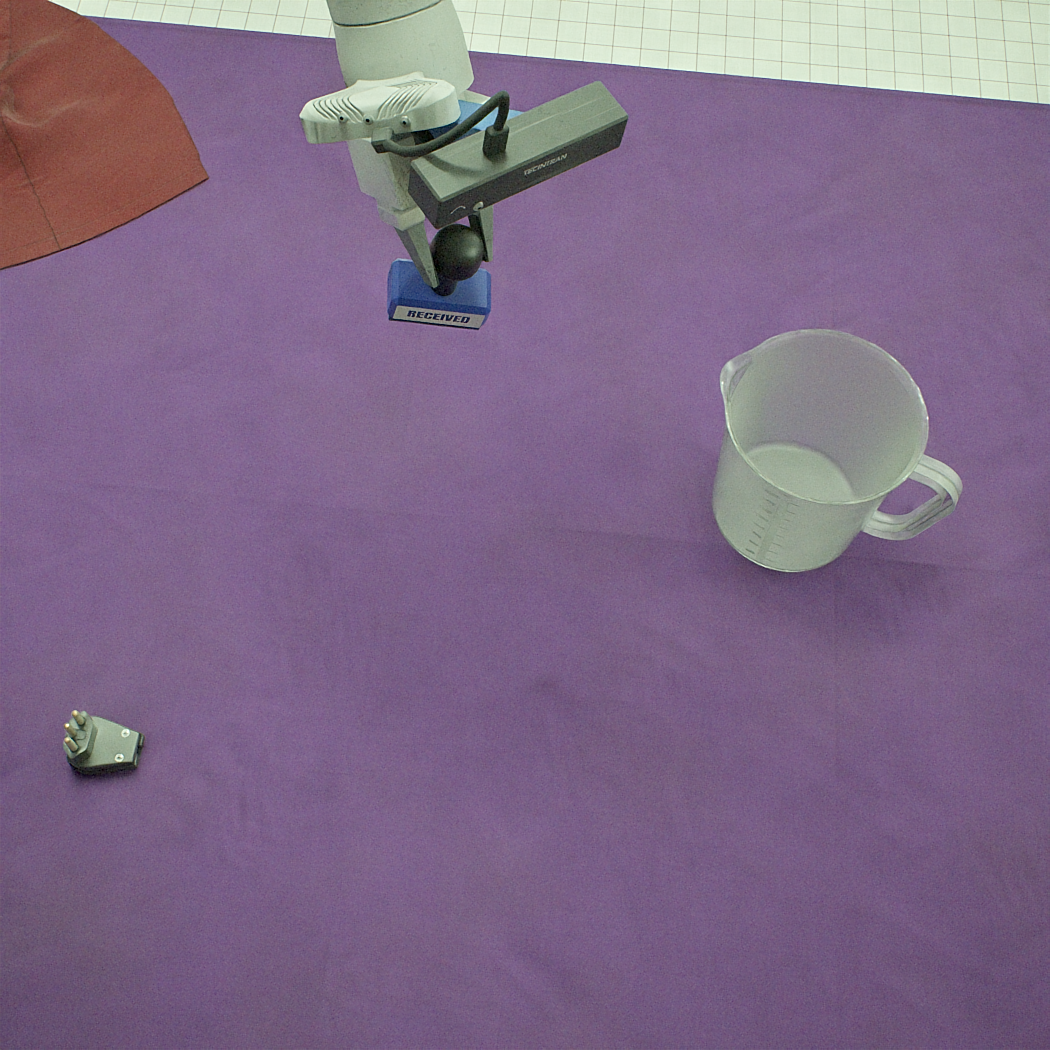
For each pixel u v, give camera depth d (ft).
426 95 2.425
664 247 4.374
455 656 3.746
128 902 3.433
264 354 4.153
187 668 3.707
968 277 4.358
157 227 4.349
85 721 3.520
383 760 3.612
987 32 4.832
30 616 3.760
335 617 3.785
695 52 4.749
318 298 4.249
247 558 3.855
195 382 4.103
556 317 4.244
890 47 4.786
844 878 3.512
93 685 3.678
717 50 4.756
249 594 3.808
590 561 3.883
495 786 3.590
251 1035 3.305
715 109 4.634
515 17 4.796
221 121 4.547
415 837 3.526
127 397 4.073
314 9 4.784
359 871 3.484
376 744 3.630
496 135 2.309
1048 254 4.408
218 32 4.720
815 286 4.325
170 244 4.322
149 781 3.569
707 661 3.761
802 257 4.373
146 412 4.052
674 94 4.658
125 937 3.396
